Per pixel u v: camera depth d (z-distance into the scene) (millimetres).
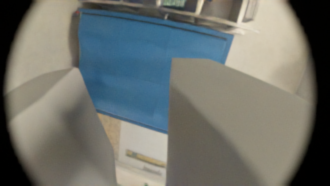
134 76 1256
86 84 1438
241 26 1075
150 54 1165
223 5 1410
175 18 1535
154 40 1103
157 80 1221
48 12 1032
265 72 1540
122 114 1456
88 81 1420
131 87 1325
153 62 1197
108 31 1160
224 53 1047
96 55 1299
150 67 1215
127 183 2864
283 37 1361
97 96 1429
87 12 1170
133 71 1249
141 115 1394
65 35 1299
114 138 2602
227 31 1493
